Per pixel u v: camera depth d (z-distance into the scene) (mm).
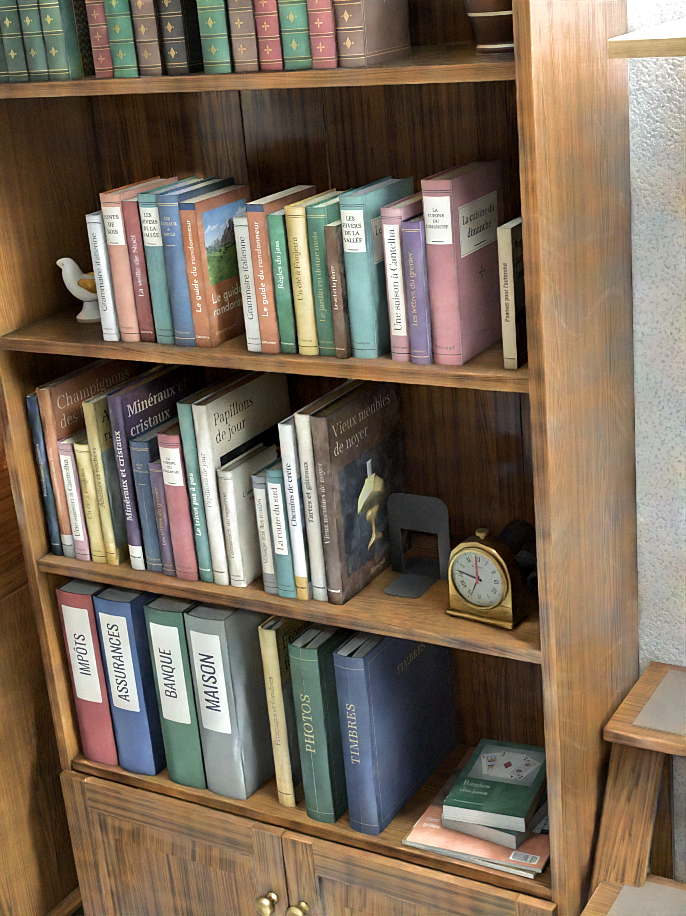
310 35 1743
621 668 2069
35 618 2321
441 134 1992
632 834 1991
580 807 1971
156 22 1850
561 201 1692
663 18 1823
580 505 1851
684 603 2093
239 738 2208
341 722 2083
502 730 2293
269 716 2173
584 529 1874
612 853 2000
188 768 2279
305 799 2176
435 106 1982
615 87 1812
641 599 2127
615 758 2024
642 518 2081
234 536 2084
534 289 1669
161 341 2025
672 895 1951
